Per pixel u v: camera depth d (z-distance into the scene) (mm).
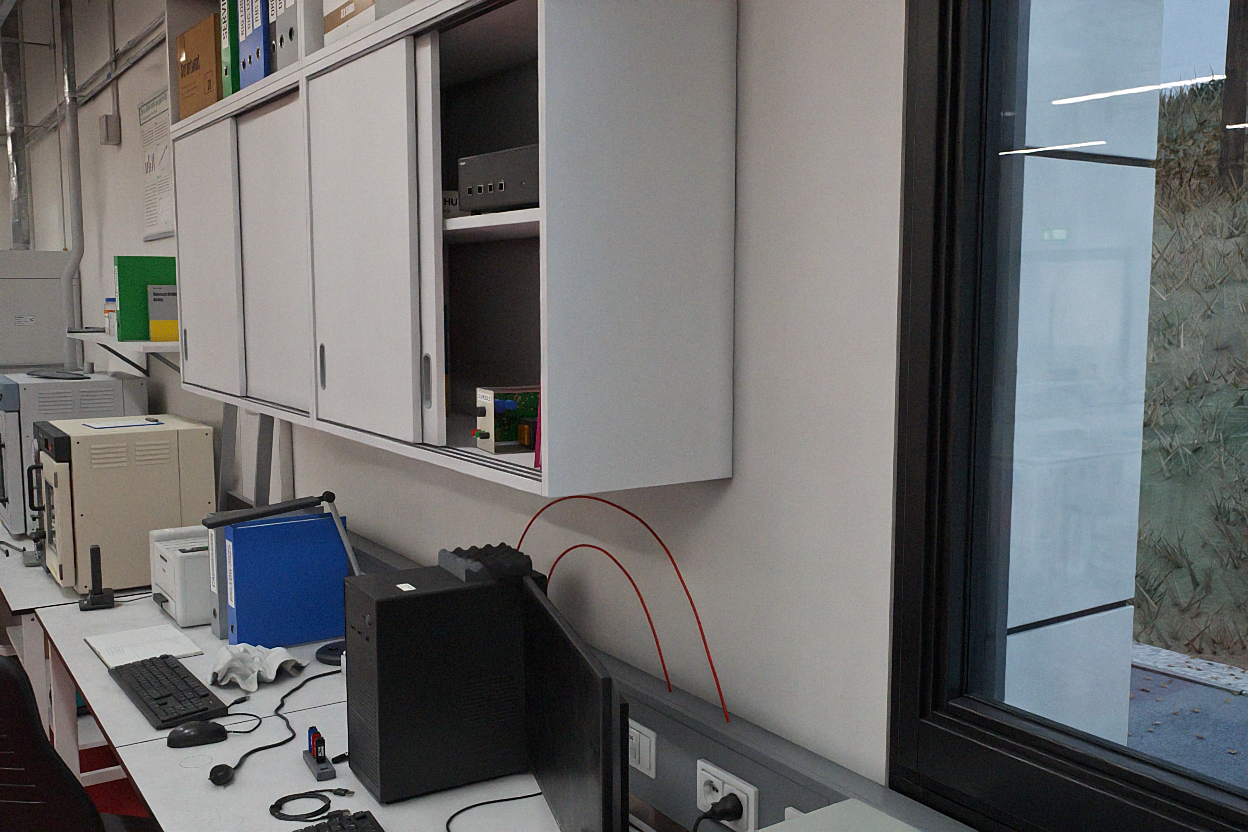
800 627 1706
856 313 1571
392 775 2006
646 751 1932
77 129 6047
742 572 1811
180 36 3243
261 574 2851
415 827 1935
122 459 3959
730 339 1782
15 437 4807
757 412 1757
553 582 2315
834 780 1596
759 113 1711
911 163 1479
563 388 1625
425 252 1986
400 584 2059
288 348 2643
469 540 2626
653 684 1986
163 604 3221
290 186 2561
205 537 3359
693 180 1715
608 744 1429
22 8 8144
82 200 6589
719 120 1731
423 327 2012
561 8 1568
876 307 1540
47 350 6759
